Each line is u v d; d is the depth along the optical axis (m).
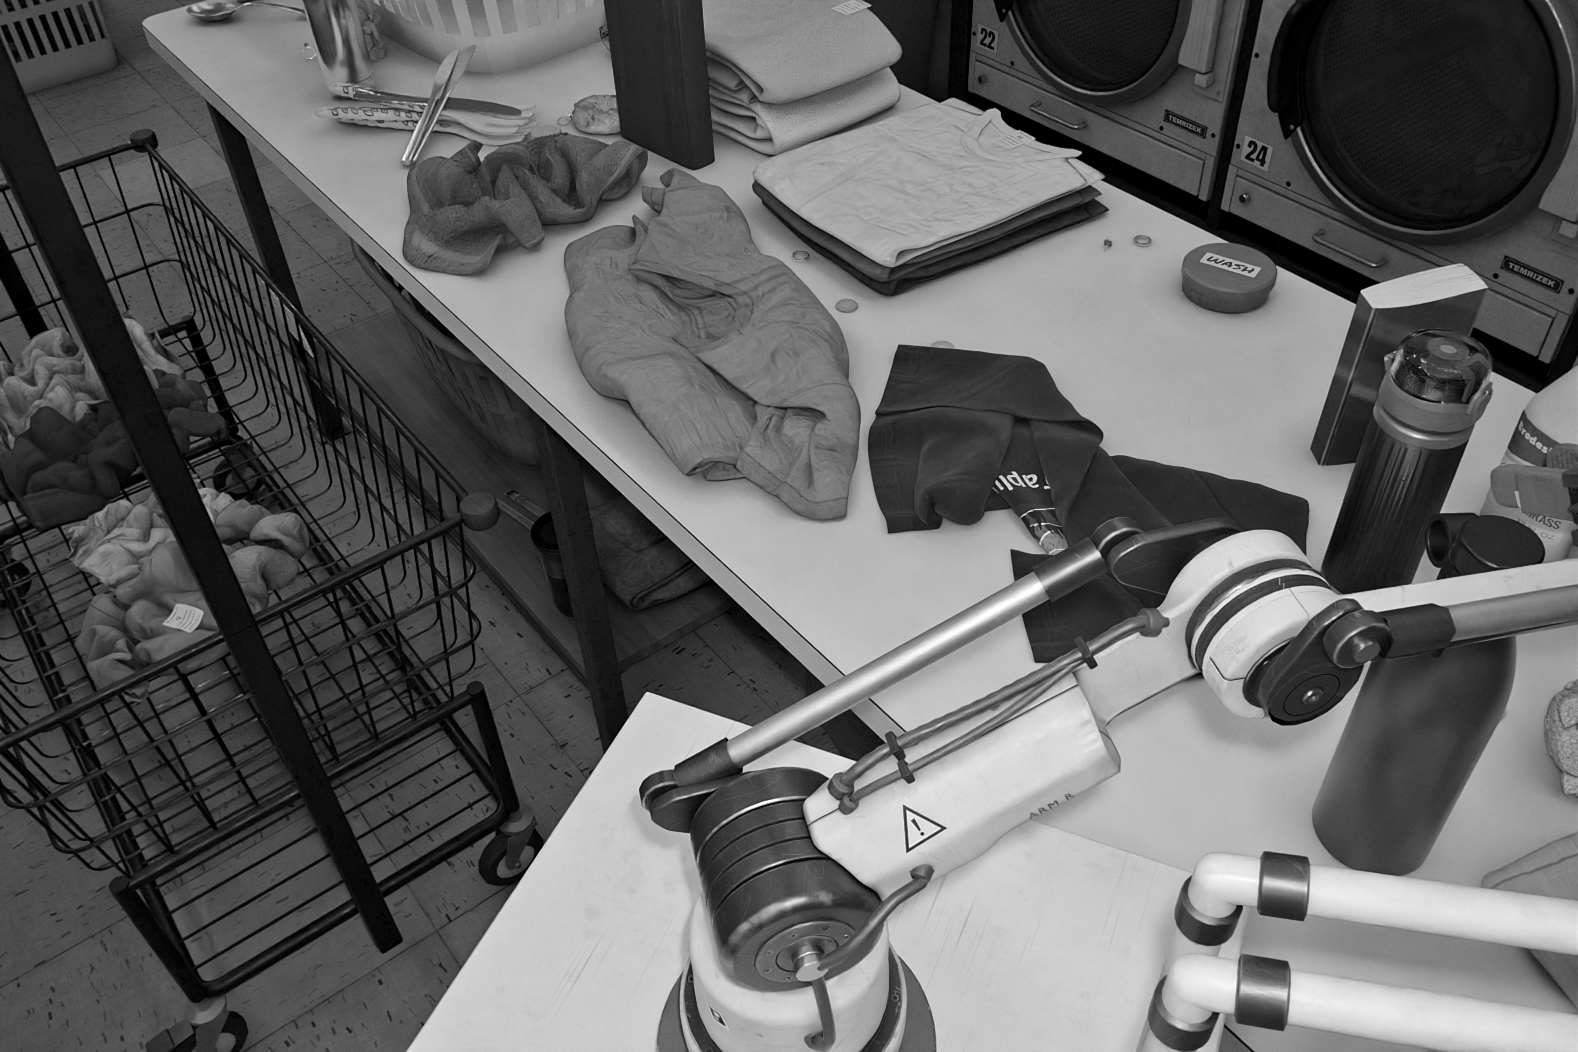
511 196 1.507
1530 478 0.826
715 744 0.640
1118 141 3.230
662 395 1.211
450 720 1.921
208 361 2.174
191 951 1.825
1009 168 1.539
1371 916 0.447
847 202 1.488
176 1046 1.629
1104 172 3.367
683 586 1.981
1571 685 0.921
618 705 1.887
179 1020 1.748
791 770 0.622
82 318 0.978
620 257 1.390
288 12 2.118
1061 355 1.335
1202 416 1.253
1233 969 0.434
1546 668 1.008
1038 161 1.549
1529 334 2.586
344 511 2.505
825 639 1.061
